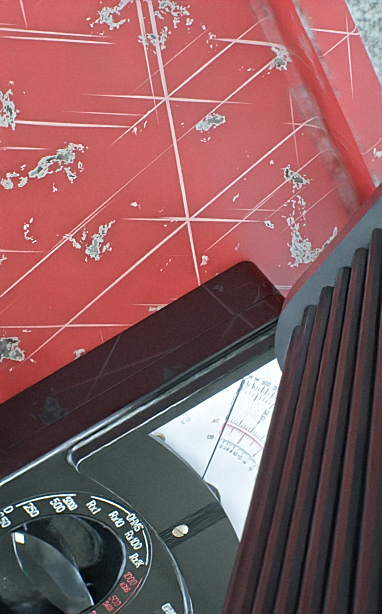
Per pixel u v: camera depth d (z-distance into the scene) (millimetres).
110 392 324
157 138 315
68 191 315
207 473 342
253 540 155
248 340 319
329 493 143
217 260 343
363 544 120
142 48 300
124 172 317
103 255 329
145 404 318
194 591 357
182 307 339
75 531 346
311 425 168
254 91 318
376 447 137
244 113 320
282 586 133
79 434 317
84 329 340
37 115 300
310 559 131
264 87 318
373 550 118
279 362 232
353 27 285
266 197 337
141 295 340
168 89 309
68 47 293
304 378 190
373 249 209
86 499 329
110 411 319
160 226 330
